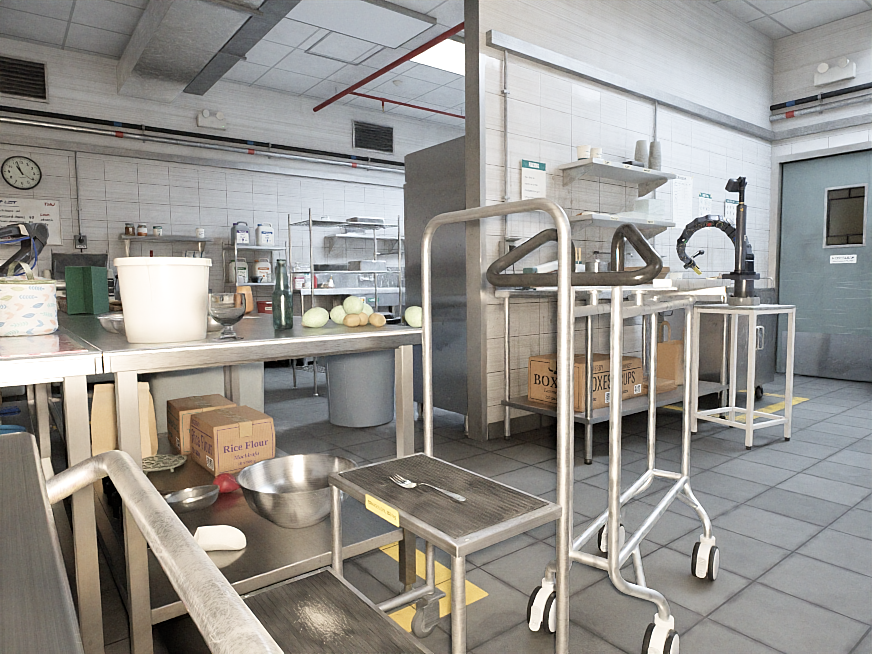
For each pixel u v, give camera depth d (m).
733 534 2.048
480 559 1.891
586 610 1.588
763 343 4.086
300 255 6.928
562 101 3.568
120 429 1.169
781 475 2.657
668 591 1.678
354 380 3.618
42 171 5.303
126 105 5.697
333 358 3.652
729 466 2.797
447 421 3.794
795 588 1.682
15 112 5.121
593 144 3.779
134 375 1.179
